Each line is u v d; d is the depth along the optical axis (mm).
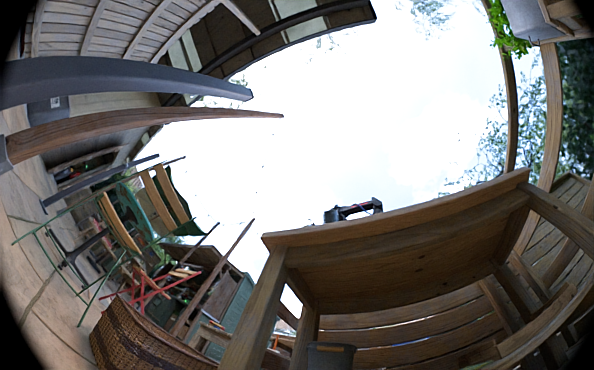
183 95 2332
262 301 377
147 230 839
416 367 329
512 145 420
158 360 155
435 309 562
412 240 430
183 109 615
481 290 472
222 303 2766
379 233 523
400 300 602
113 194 4361
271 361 486
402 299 601
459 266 536
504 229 404
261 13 1553
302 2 1446
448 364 254
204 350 1715
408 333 520
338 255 498
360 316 739
